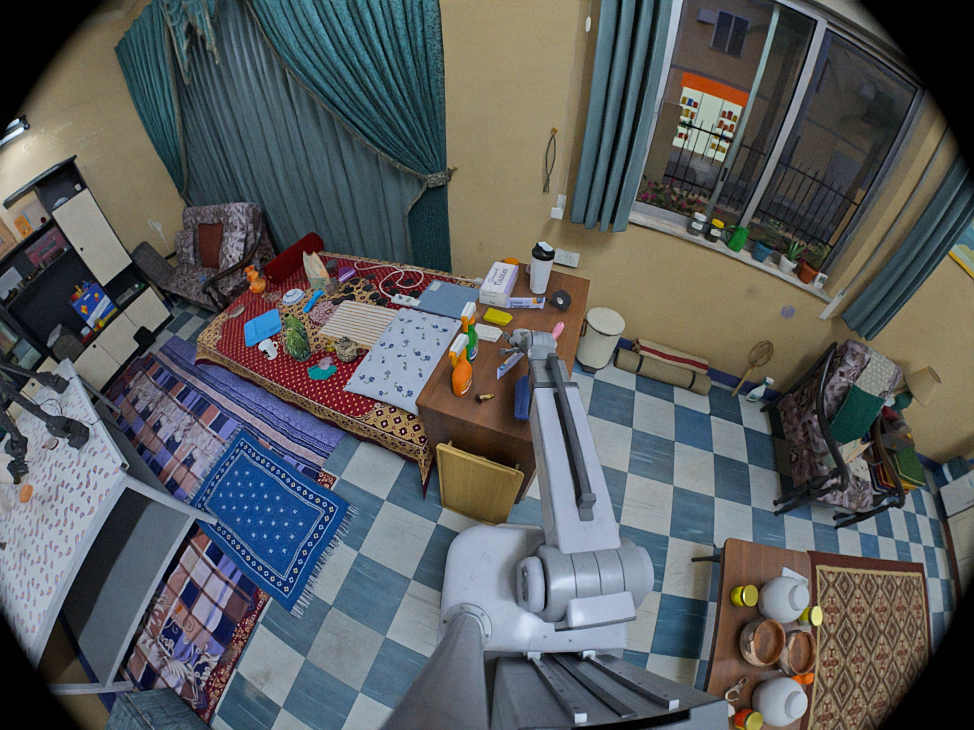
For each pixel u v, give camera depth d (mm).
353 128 1353
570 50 908
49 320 1282
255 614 1043
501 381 1013
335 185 1820
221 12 832
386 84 1119
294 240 2344
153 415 1698
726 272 1386
